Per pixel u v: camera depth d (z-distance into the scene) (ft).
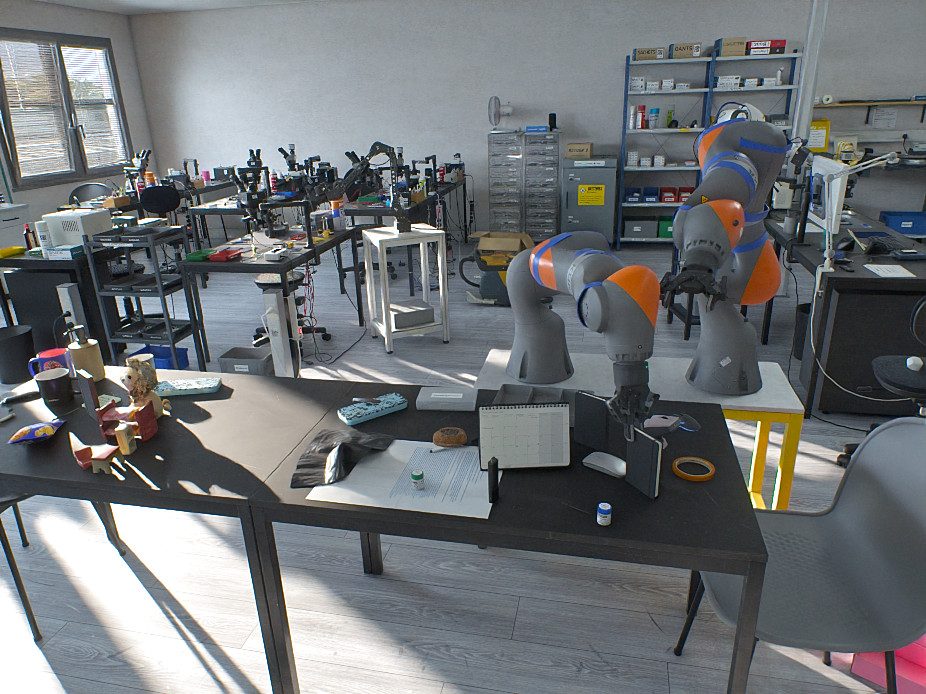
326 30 23.763
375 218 23.809
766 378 7.244
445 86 23.555
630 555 4.337
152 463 5.424
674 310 15.044
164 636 6.866
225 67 25.067
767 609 4.830
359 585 7.489
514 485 4.934
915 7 19.773
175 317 17.322
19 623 7.113
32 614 6.824
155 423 5.912
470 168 24.405
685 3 21.033
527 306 7.134
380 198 19.045
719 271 6.637
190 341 15.503
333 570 7.744
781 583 5.127
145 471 5.308
